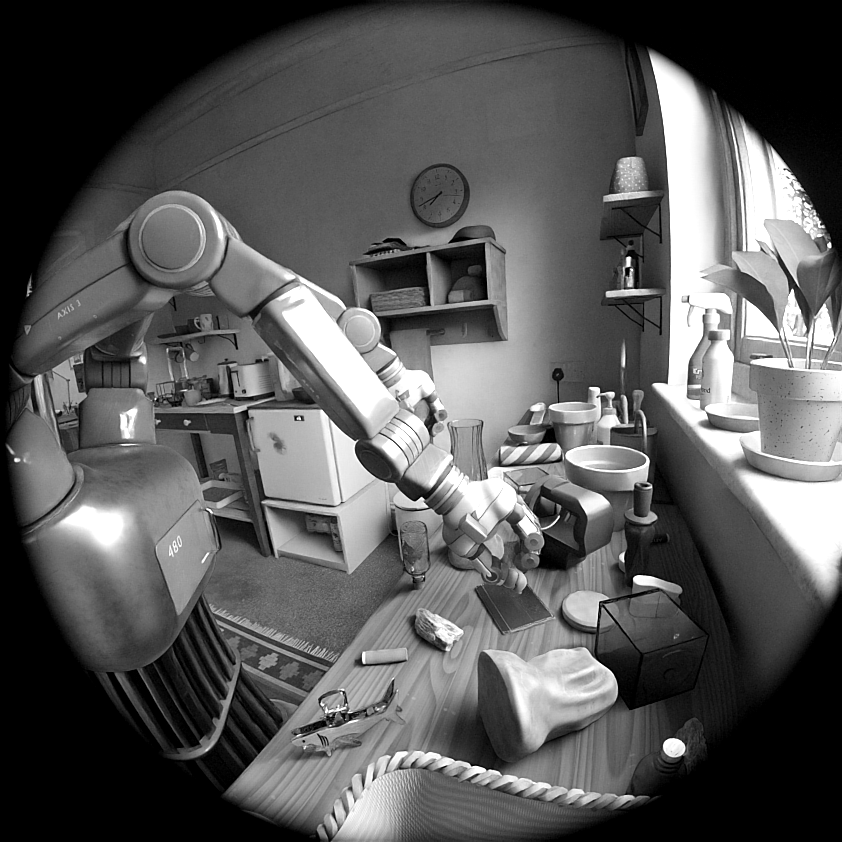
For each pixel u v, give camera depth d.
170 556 0.537
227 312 2.330
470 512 0.429
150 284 0.337
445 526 0.456
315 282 2.031
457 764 0.212
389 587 1.715
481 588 0.533
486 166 1.566
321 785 0.280
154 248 0.316
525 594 0.511
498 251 1.525
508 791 0.194
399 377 0.608
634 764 0.274
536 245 1.581
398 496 1.829
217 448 2.698
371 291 1.743
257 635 1.435
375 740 0.325
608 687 0.303
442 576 0.573
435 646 0.439
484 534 0.412
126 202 2.147
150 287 0.339
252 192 2.038
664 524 0.656
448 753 0.309
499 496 0.430
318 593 1.701
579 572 0.553
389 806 0.212
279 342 0.385
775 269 0.324
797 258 0.295
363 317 0.551
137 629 0.454
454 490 0.433
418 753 0.222
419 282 1.801
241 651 1.350
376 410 0.417
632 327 1.525
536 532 0.428
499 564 0.468
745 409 0.596
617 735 0.305
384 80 1.611
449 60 1.486
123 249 0.317
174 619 0.521
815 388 0.324
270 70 1.785
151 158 2.248
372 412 0.413
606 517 0.512
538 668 0.316
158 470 0.583
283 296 0.366
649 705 0.330
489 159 1.553
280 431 1.767
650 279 1.225
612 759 0.283
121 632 0.438
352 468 1.866
